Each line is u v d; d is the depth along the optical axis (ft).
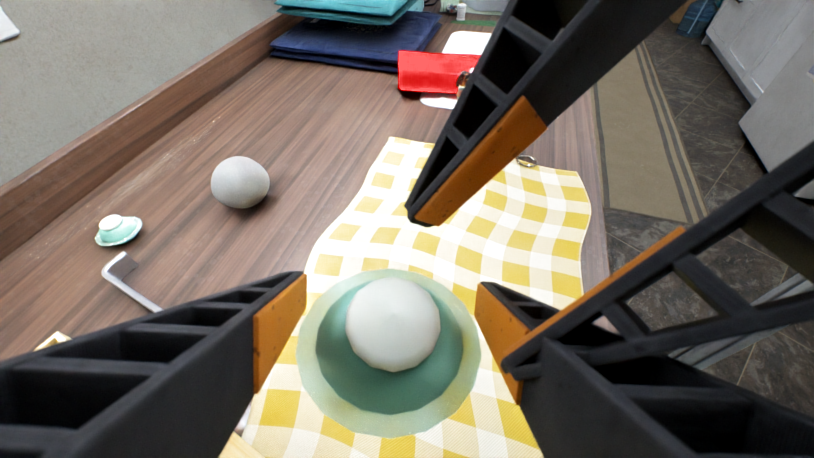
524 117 0.238
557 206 1.400
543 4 0.250
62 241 1.343
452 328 0.283
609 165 6.586
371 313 0.253
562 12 0.255
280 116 1.922
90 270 1.246
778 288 1.850
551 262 1.216
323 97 2.053
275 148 1.720
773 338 4.284
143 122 1.695
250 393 0.208
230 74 2.163
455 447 0.852
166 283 1.201
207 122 1.900
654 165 6.551
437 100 1.985
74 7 1.568
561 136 1.729
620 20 0.213
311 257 1.256
